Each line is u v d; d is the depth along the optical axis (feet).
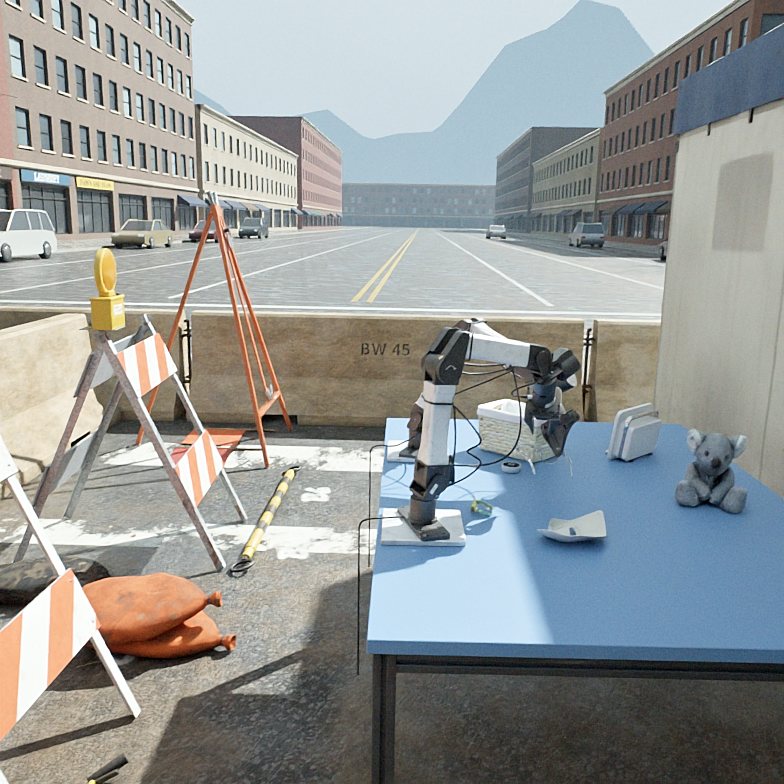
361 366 19.212
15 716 6.140
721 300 12.156
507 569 5.293
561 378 6.196
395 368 19.186
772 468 10.306
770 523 6.202
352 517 13.051
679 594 4.975
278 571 10.992
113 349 10.297
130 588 8.885
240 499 13.799
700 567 5.376
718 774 7.055
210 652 8.904
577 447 8.241
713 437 6.513
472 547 5.644
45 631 6.833
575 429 8.969
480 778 6.952
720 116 12.322
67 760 7.090
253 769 7.017
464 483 7.035
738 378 11.457
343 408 18.950
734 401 11.571
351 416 18.865
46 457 15.225
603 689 8.321
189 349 19.617
